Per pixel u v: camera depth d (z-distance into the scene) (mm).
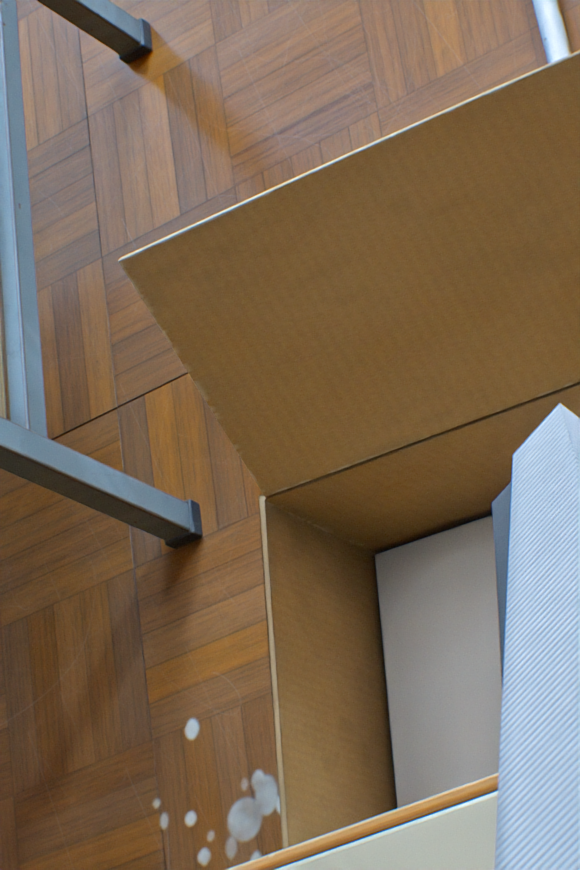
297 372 1197
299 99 1696
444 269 1140
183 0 1801
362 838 543
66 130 1837
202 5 1787
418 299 1152
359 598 1291
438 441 1193
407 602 1287
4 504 1754
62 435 1740
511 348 1148
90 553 1686
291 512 1260
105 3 1773
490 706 1235
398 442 1197
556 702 61
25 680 1687
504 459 1218
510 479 1241
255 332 1193
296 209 1151
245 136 1717
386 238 1142
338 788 1219
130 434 1697
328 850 547
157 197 1753
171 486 1658
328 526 1281
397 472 1223
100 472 1556
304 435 1214
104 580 1670
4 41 1648
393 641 1284
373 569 1312
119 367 1724
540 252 1117
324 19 1705
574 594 65
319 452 1217
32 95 1874
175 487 1656
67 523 1709
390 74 1650
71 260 1789
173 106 1772
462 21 1625
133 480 1584
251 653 1570
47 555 1711
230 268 1179
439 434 1188
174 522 1606
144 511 1584
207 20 1778
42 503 1730
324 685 1237
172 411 1679
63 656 1672
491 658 1243
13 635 1708
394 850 534
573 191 1096
